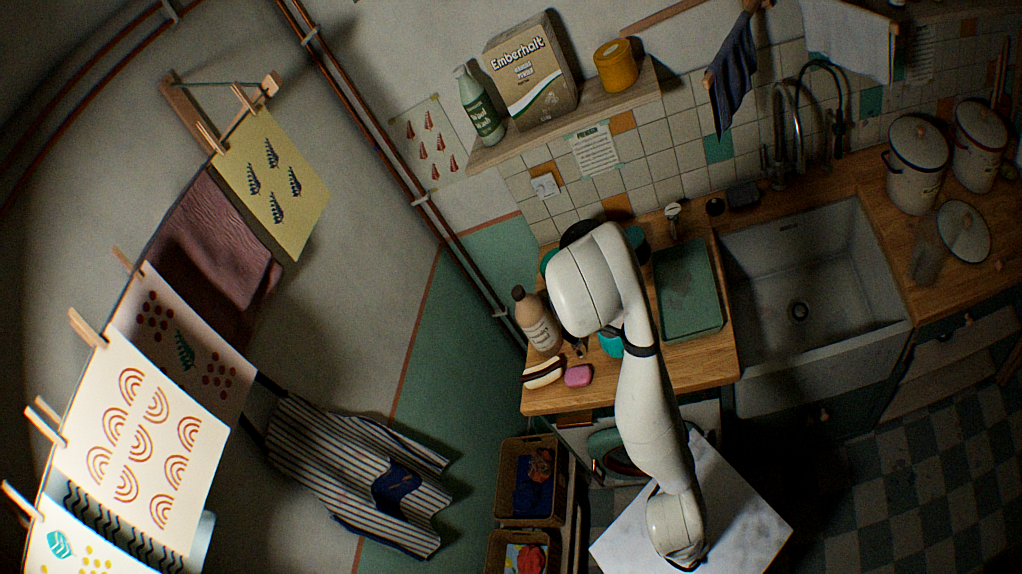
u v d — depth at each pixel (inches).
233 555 26.78
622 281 16.45
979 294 21.65
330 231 46.22
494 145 46.53
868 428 44.15
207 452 18.63
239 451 30.47
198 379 21.66
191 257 24.79
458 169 56.56
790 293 47.23
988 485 26.59
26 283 13.93
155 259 21.98
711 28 37.15
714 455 33.77
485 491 65.00
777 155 42.33
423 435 54.57
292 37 43.43
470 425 65.10
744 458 54.50
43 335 15.06
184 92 29.48
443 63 45.97
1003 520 21.29
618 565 32.70
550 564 53.26
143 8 24.24
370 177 54.18
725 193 48.68
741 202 47.00
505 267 69.12
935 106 31.18
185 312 21.63
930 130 27.28
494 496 67.06
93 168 20.42
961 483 31.14
